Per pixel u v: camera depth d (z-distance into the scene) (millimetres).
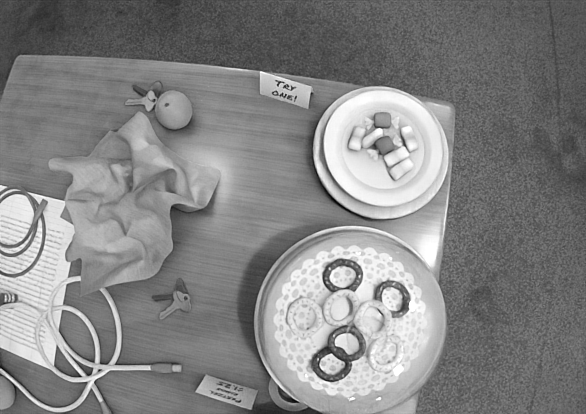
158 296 539
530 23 1423
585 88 1373
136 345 531
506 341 1234
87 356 529
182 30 1447
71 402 518
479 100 1372
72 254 508
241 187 563
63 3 1497
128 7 1476
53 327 526
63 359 529
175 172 523
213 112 582
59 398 519
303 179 563
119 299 542
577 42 1408
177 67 596
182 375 523
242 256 548
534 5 1438
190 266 547
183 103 541
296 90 553
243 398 491
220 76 591
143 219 545
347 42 1419
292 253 477
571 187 1311
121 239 515
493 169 1330
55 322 537
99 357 525
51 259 553
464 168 1333
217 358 526
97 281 504
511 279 1267
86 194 514
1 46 1478
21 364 528
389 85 1387
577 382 1195
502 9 1435
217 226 555
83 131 584
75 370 526
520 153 1337
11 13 1507
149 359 528
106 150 533
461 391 1213
